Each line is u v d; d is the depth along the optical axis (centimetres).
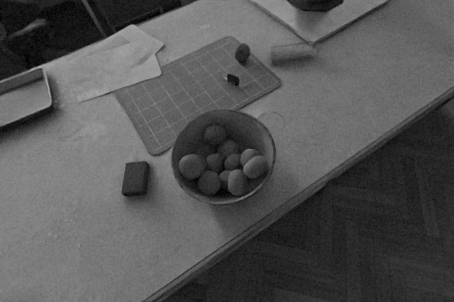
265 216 52.7
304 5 85.4
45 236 53.4
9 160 64.0
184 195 55.9
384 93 66.7
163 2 228.8
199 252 49.6
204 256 49.2
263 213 52.7
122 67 78.8
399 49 74.8
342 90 68.2
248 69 74.4
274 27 84.2
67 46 226.0
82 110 71.0
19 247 52.6
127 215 54.5
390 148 152.1
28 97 75.1
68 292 47.6
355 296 115.0
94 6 257.2
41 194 58.5
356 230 129.5
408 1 86.5
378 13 84.2
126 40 86.0
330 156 58.4
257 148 55.9
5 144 66.7
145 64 79.0
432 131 156.1
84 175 60.3
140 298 46.3
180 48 82.0
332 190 141.2
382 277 118.1
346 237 128.2
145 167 57.3
